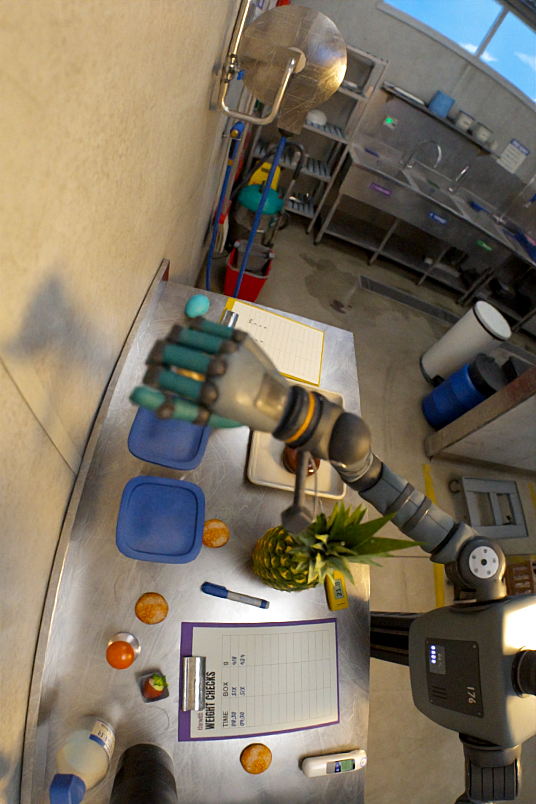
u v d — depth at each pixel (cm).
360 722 51.7
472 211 288.6
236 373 26.1
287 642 56.6
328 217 272.2
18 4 9.5
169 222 78.9
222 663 51.4
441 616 48.5
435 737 122.3
